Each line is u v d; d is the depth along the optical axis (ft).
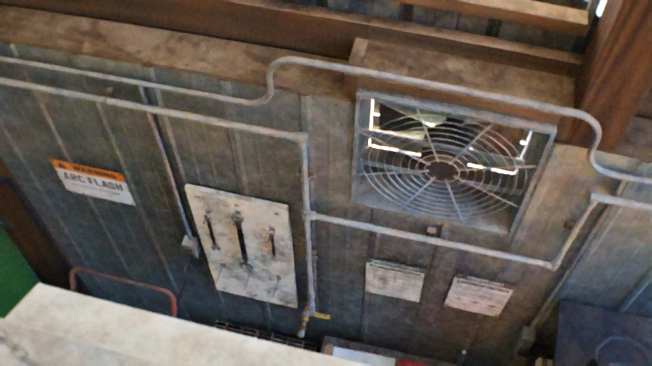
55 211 9.162
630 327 7.596
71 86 6.646
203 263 9.360
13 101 7.127
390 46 5.847
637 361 7.369
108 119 6.978
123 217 8.782
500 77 5.662
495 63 5.750
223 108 6.350
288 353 3.047
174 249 9.215
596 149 5.618
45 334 2.757
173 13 6.186
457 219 6.995
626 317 7.665
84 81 6.493
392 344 10.150
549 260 6.993
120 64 6.178
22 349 2.466
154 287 9.141
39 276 11.566
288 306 9.884
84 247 9.954
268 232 7.895
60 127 7.334
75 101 6.848
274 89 5.968
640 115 6.059
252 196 7.561
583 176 5.926
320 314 8.878
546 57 5.569
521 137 6.446
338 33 5.922
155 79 6.237
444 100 5.637
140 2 6.161
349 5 5.796
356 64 5.726
